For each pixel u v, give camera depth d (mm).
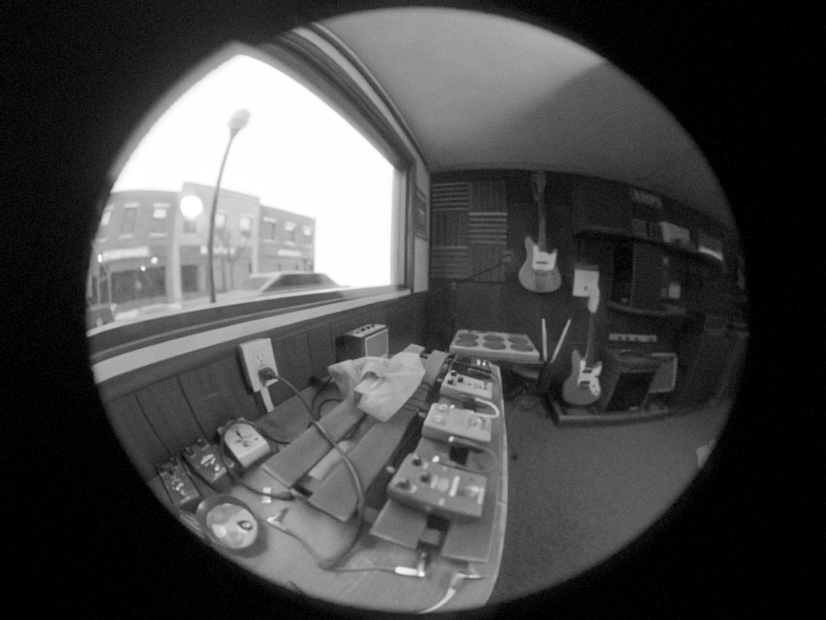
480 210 1492
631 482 494
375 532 138
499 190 1418
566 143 849
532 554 323
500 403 485
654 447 645
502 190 1388
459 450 333
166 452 131
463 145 1112
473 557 106
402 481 185
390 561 113
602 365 1227
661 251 820
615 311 1298
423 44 297
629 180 956
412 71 474
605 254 1254
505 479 252
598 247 1265
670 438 621
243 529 95
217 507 109
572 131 711
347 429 307
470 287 1657
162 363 181
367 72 453
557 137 818
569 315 1441
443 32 214
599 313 1351
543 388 881
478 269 1582
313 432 279
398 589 64
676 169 474
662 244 862
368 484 208
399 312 1194
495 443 313
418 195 1329
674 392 865
